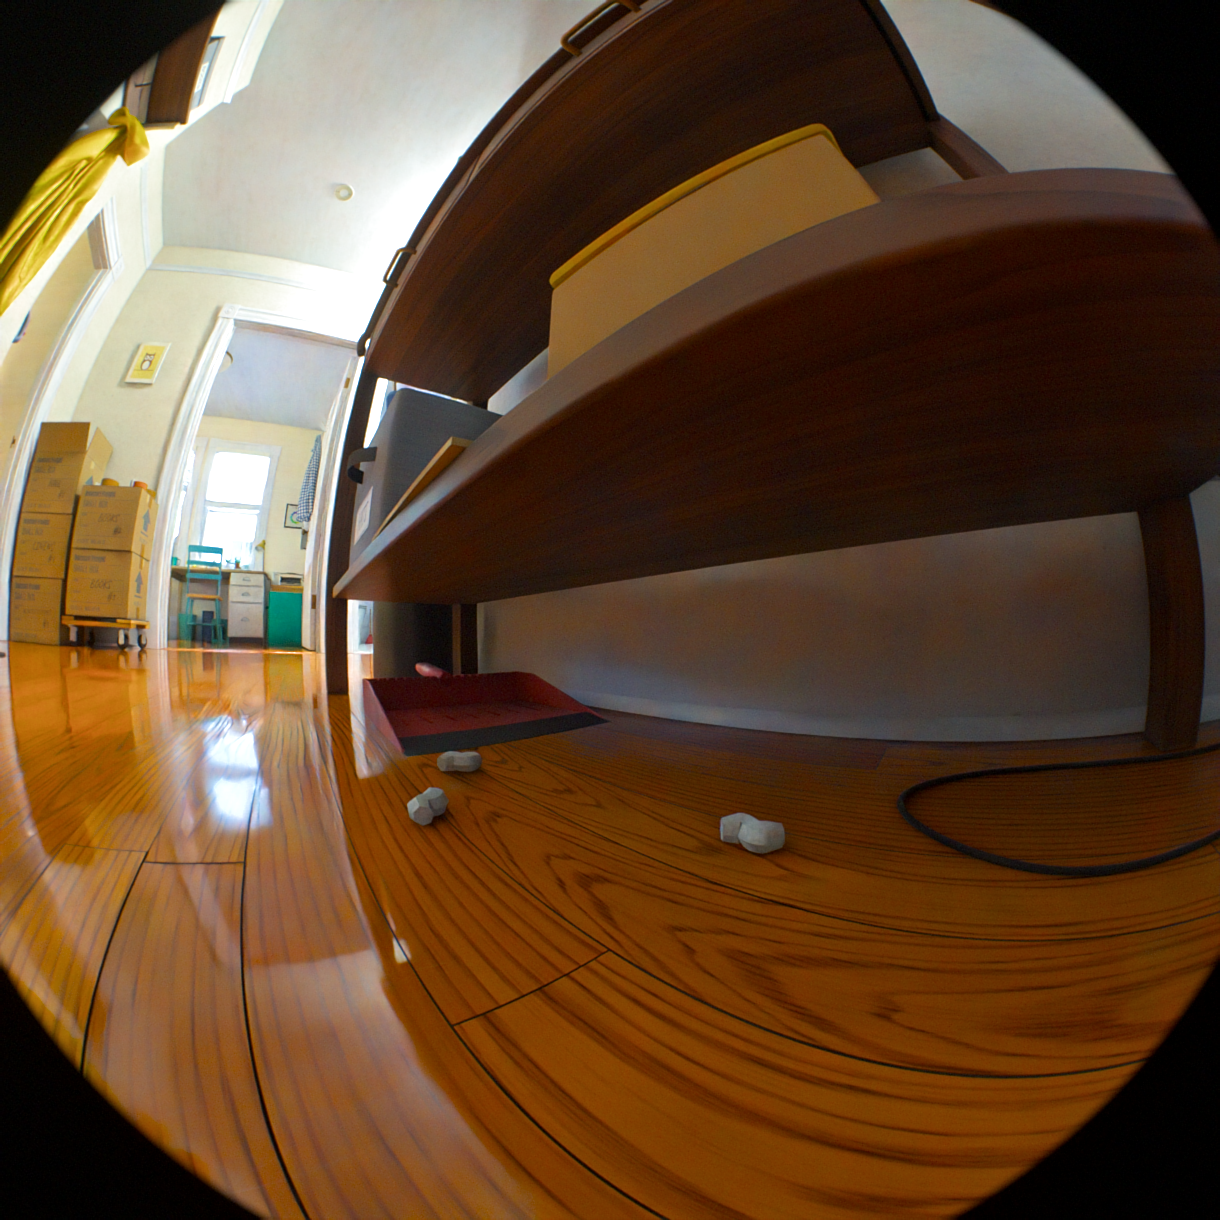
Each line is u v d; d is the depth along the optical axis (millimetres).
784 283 61
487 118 993
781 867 139
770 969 81
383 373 663
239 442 3288
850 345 72
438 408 449
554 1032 62
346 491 633
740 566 426
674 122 220
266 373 2694
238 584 2965
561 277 170
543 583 506
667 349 84
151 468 1157
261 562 3554
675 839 178
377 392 2154
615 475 163
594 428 122
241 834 125
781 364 85
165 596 1281
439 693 534
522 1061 51
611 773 284
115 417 911
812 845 152
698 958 92
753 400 103
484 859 156
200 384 1307
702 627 459
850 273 51
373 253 1804
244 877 96
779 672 387
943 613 270
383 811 193
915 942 71
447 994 72
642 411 112
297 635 2623
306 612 2279
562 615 653
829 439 122
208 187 625
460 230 367
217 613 2645
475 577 437
